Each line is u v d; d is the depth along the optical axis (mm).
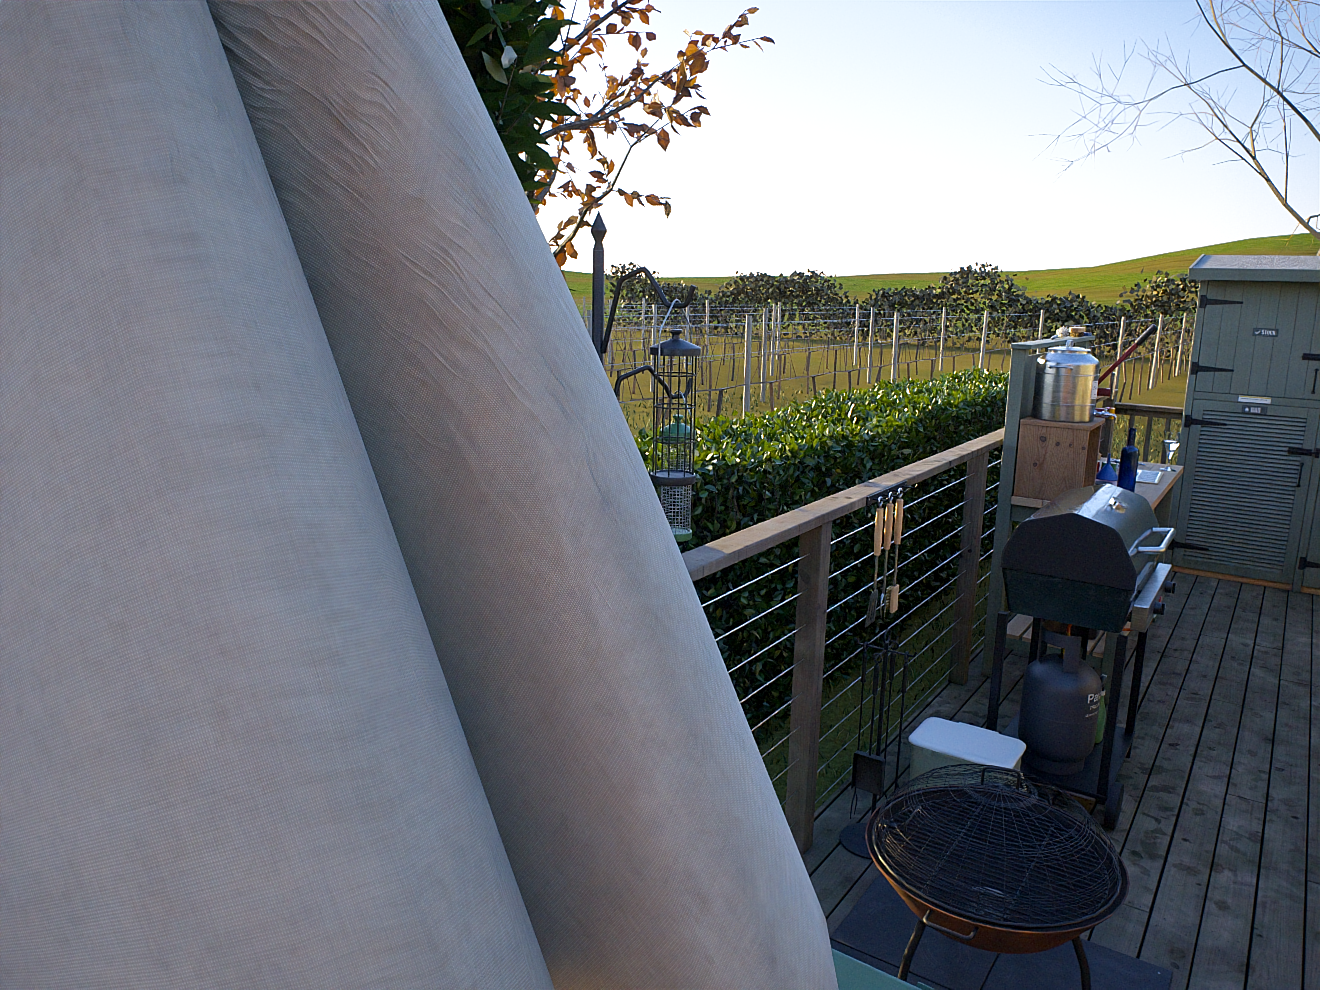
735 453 3322
